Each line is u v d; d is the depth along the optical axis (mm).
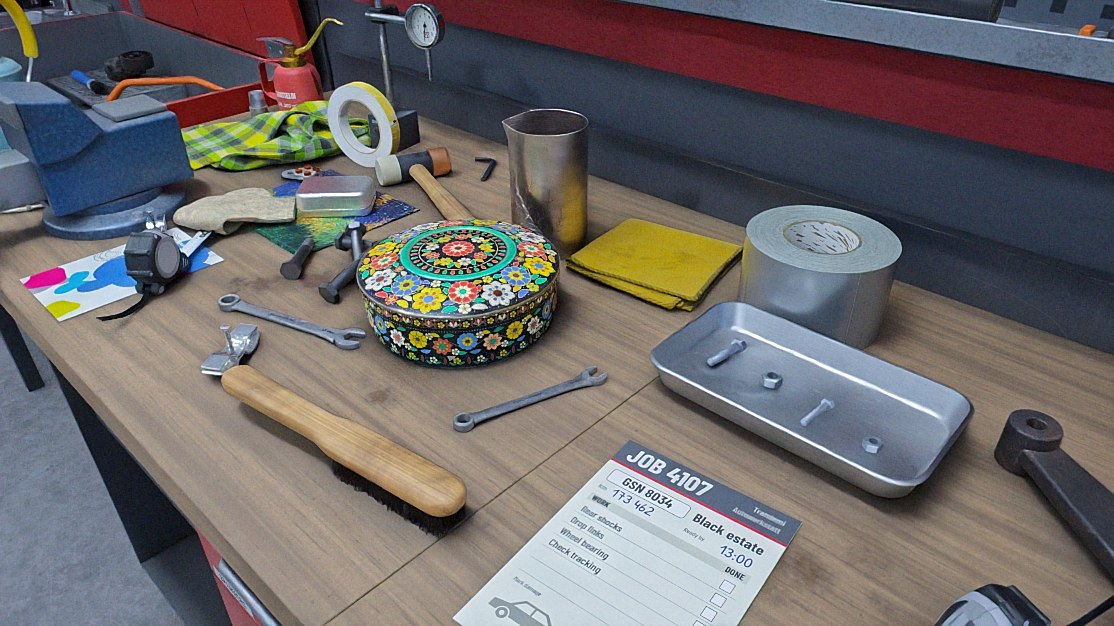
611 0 959
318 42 1520
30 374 2122
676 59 968
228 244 933
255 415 664
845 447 606
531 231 813
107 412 681
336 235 891
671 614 494
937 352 736
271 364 726
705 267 856
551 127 899
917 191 826
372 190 1008
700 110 974
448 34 1245
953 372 710
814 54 843
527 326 723
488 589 511
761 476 599
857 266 694
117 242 939
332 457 580
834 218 778
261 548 542
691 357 708
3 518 1751
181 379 707
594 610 497
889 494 555
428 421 656
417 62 1330
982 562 528
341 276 820
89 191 933
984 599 430
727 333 741
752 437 637
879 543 543
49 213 970
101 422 1325
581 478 598
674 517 562
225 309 802
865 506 572
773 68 883
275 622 564
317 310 806
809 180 909
